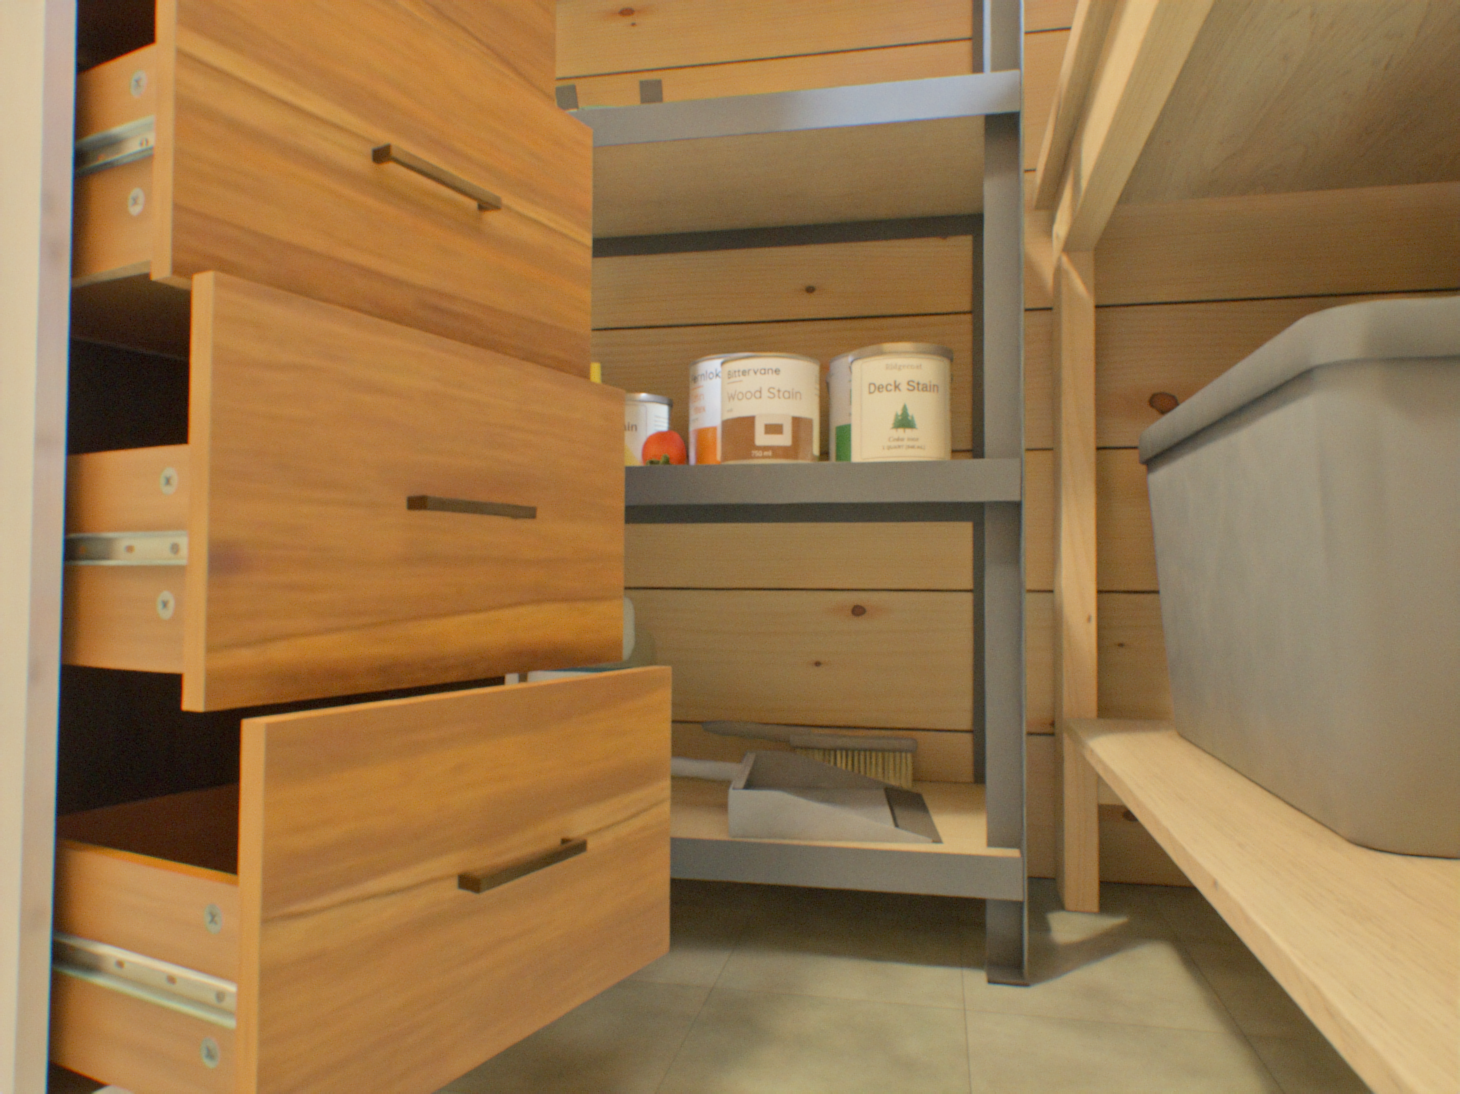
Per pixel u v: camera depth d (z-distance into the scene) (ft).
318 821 1.677
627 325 4.780
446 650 2.145
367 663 1.961
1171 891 4.163
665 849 2.604
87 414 2.793
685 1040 2.792
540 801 2.173
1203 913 3.891
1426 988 1.324
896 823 3.541
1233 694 2.756
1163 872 4.233
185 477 1.766
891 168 3.956
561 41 4.896
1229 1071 2.639
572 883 2.266
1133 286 4.336
